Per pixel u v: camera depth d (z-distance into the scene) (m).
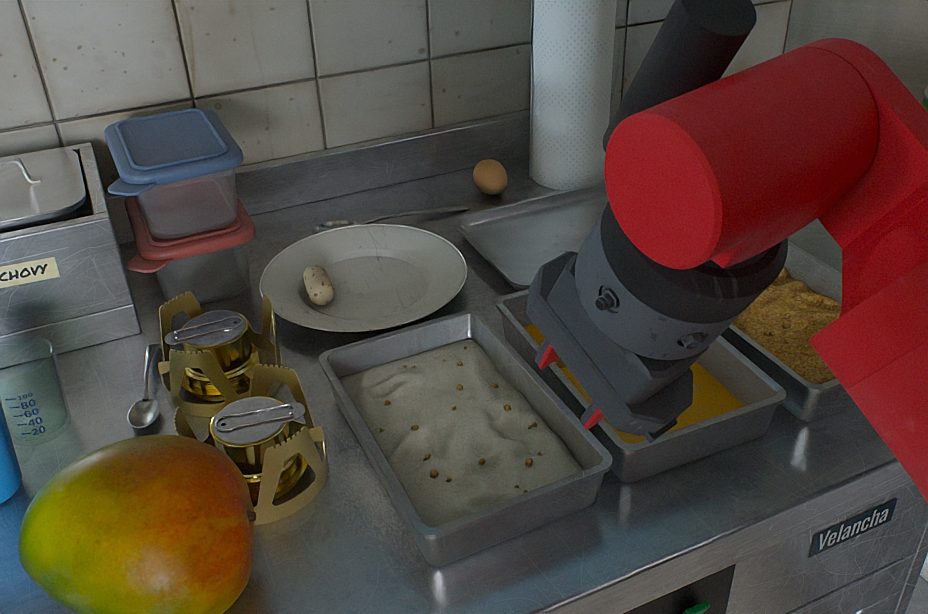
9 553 0.640
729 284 0.397
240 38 1.002
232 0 0.978
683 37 0.362
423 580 0.610
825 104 0.346
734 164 0.322
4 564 0.631
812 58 0.362
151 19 0.952
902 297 0.320
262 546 0.639
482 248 0.964
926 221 0.346
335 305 0.903
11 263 0.788
